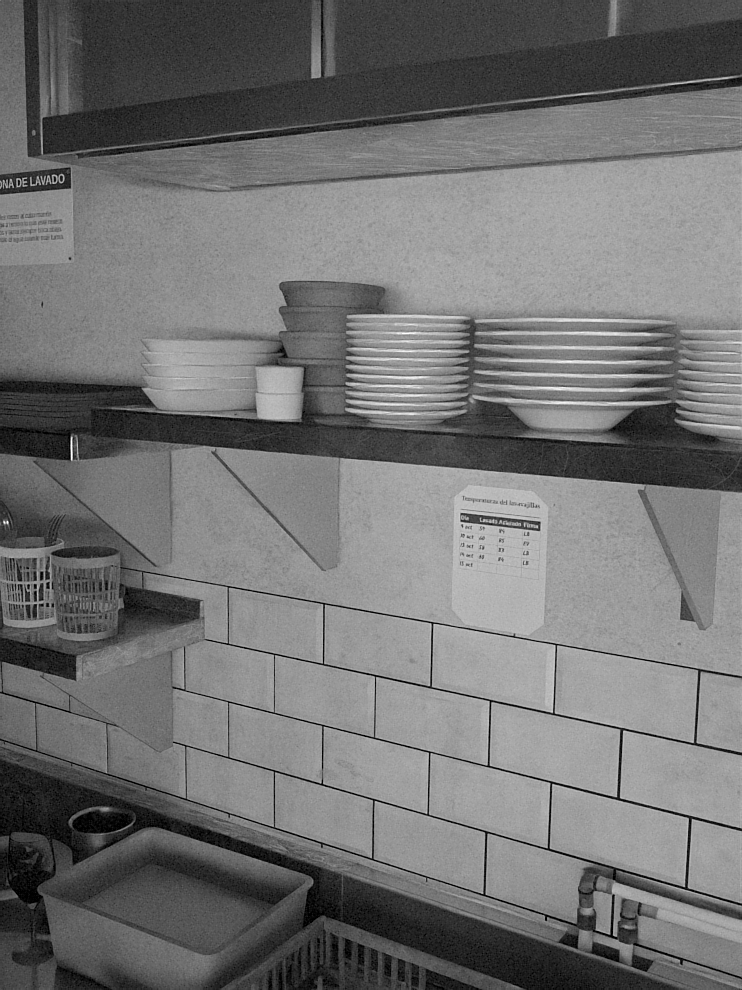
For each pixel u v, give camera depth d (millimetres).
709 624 1404
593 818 1544
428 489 1641
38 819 2144
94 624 1829
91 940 1633
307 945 1629
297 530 1640
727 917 1416
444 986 1653
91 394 1685
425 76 1123
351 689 1752
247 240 1776
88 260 1980
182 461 1908
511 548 1575
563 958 1538
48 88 1442
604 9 1051
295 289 1490
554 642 1555
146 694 1915
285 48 1230
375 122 1232
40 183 2023
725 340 1131
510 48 1108
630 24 1054
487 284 1551
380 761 1736
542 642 1562
